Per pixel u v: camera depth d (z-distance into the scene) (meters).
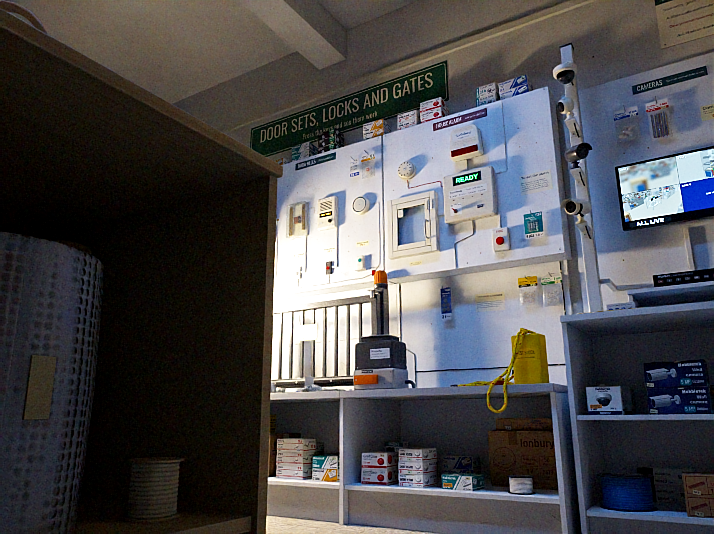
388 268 3.010
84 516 0.725
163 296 0.900
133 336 0.918
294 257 3.370
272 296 0.799
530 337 2.235
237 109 4.158
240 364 0.784
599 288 2.344
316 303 3.062
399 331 3.032
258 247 0.813
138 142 0.733
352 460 2.502
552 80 2.907
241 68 4.146
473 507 2.151
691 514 1.834
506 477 2.309
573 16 2.921
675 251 2.416
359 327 2.900
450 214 2.827
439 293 2.956
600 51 2.806
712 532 1.803
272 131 3.910
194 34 3.774
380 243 3.071
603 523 1.967
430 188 2.978
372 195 3.166
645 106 2.608
